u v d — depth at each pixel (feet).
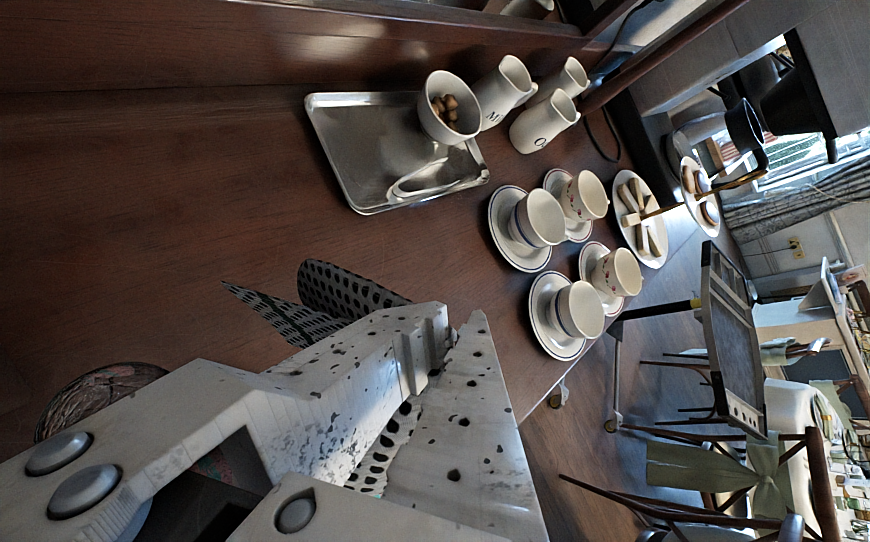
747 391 5.047
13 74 0.834
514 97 1.661
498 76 1.609
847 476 6.673
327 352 0.254
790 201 12.878
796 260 13.773
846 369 10.137
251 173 1.165
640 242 2.523
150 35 0.897
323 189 1.299
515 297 1.759
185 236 1.019
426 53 1.528
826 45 2.031
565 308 1.671
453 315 1.511
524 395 1.643
